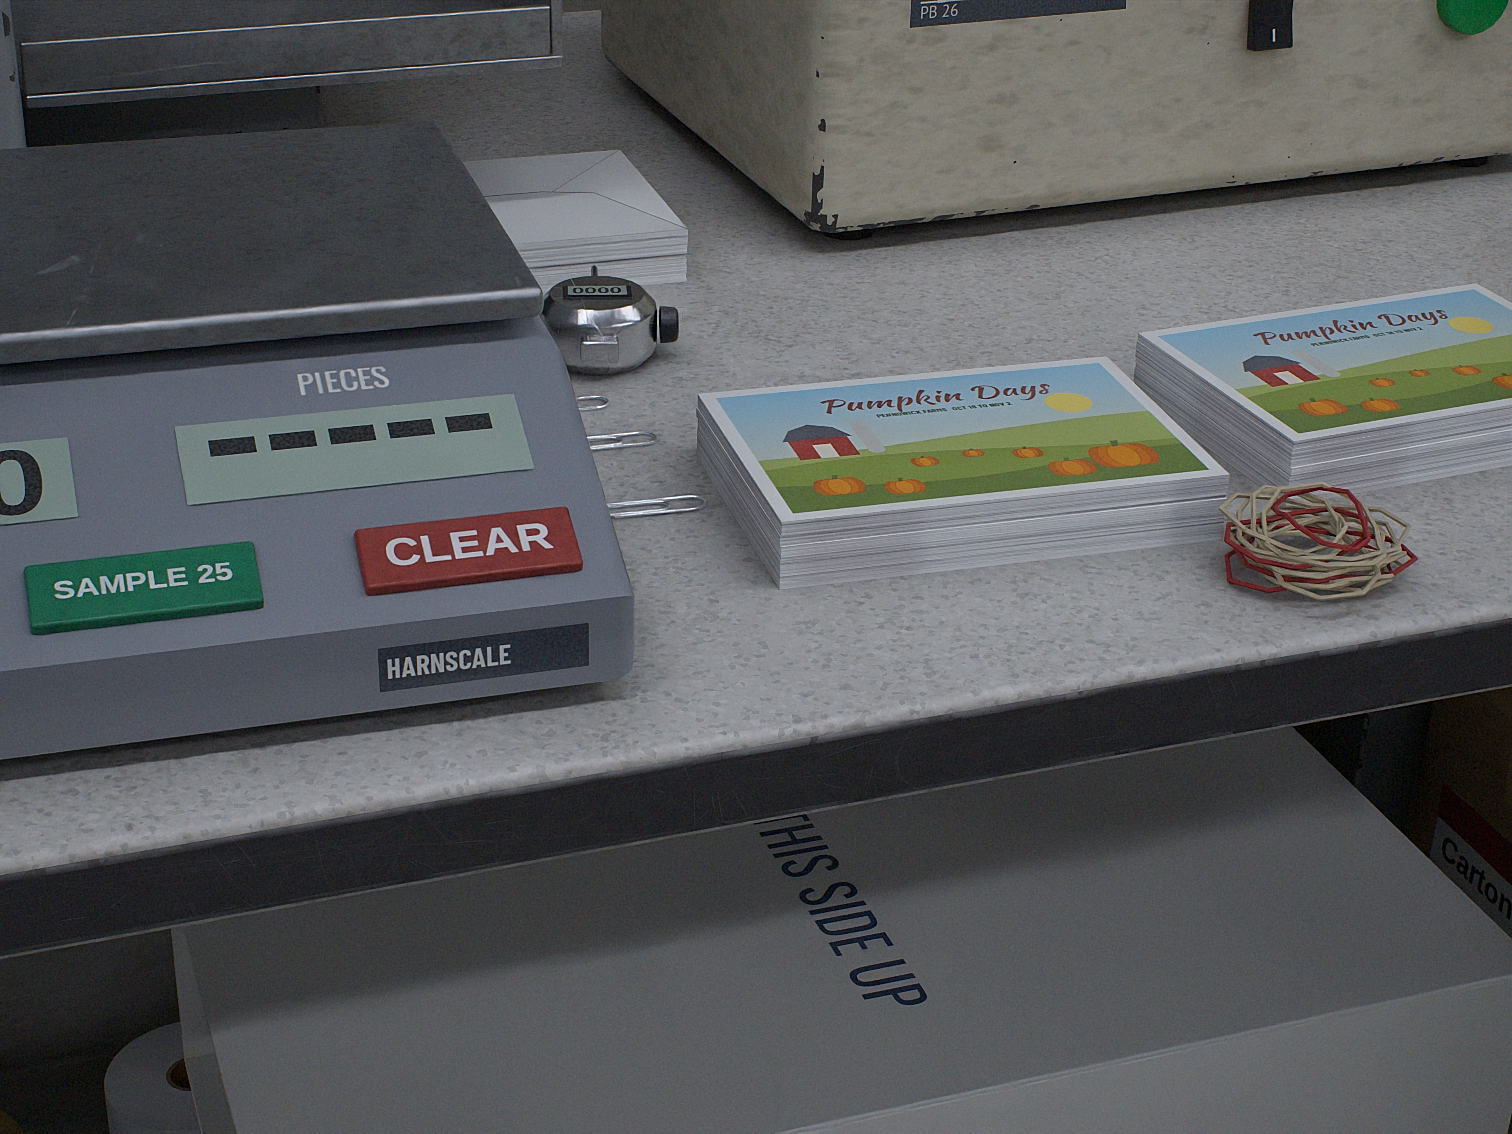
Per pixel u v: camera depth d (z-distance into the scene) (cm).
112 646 67.3
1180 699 75.9
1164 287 103.2
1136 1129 119.0
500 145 117.5
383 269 77.3
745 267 104.1
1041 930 125.4
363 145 88.0
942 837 132.6
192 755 69.4
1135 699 75.3
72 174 84.5
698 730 71.2
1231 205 112.5
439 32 97.1
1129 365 95.8
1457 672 79.4
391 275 76.9
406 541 70.5
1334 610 78.6
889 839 132.4
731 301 100.6
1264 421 85.5
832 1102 113.3
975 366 95.3
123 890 66.2
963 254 106.1
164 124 106.7
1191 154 109.6
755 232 107.9
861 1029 118.1
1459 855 172.5
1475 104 114.2
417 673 70.0
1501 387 88.6
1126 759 140.0
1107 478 81.1
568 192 105.1
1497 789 167.3
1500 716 165.4
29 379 73.4
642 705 72.4
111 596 67.9
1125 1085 117.4
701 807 71.5
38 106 93.1
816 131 102.7
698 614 77.3
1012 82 104.6
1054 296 102.0
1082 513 80.8
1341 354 91.0
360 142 88.3
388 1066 114.8
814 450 82.5
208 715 68.7
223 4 104.7
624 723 71.5
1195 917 126.7
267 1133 110.5
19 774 68.3
